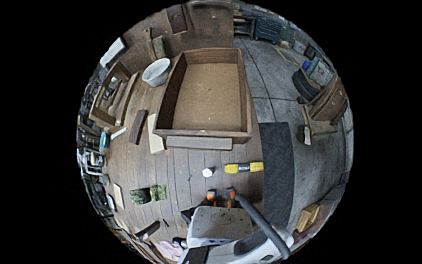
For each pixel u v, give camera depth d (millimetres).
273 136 1148
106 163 292
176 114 300
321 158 1009
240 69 265
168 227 233
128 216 237
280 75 1355
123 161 291
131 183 271
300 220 769
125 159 292
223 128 282
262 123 1190
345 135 911
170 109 278
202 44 346
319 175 955
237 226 116
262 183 252
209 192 230
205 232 101
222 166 270
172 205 252
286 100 1244
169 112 274
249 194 249
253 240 51
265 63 1429
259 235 53
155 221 228
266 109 1229
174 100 295
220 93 306
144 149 294
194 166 274
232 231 104
